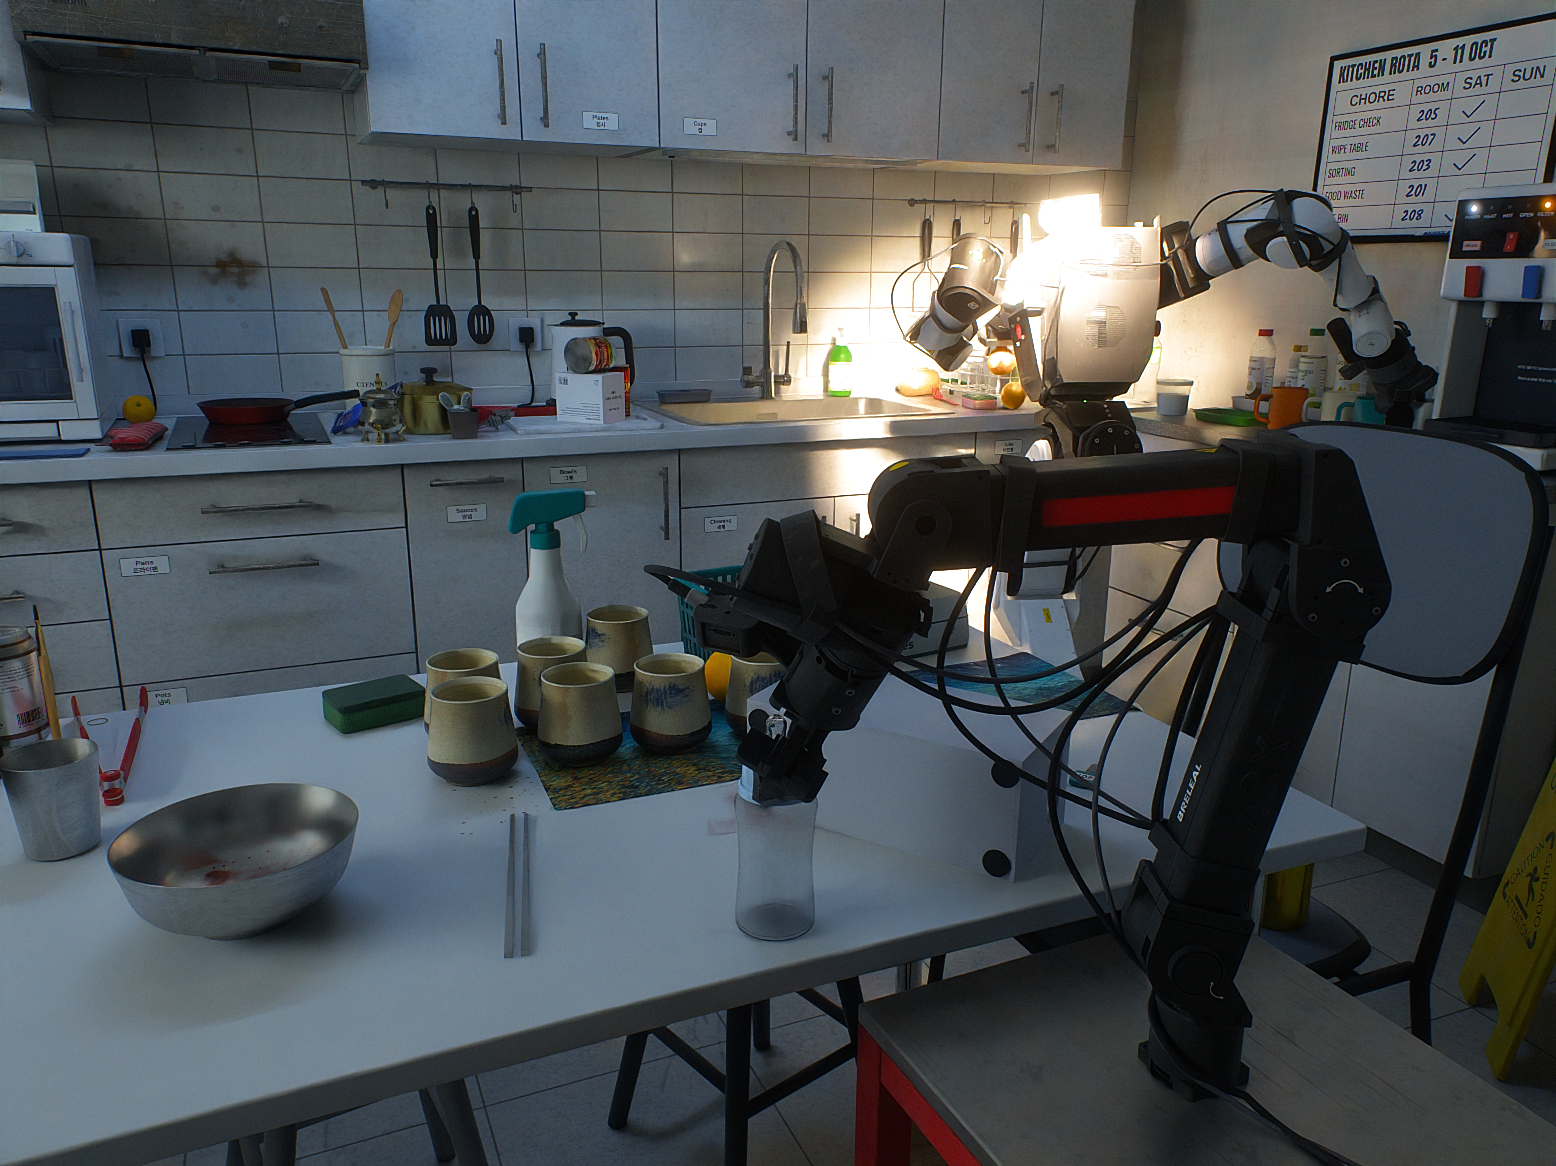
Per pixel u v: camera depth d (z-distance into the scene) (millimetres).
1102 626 3375
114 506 2304
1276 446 737
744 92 2840
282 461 2365
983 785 971
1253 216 2258
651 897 951
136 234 2706
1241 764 761
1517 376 2320
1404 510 1471
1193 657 2908
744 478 2816
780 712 1060
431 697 1131
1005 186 3554
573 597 1379
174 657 2413
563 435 2596
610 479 2684
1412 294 2879
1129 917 835
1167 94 3549
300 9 2363
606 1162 1693
